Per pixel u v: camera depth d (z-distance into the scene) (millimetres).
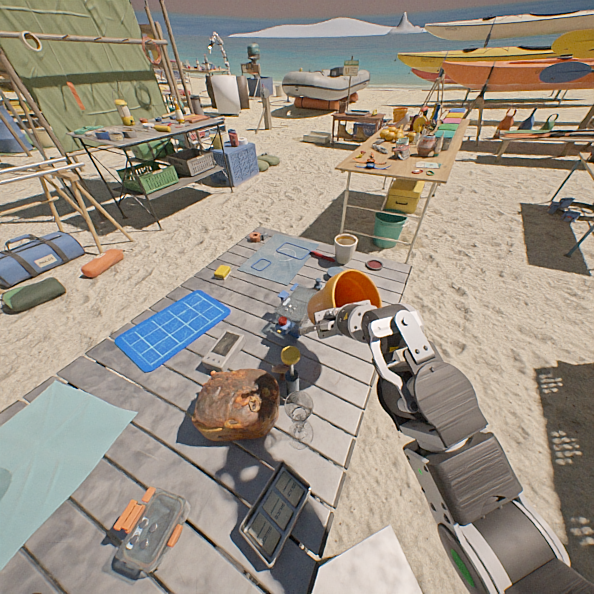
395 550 656
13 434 585
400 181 3030
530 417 1342
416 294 1986
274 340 741
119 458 543
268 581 423
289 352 498
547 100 7180
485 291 2003
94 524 478
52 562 449
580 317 1814
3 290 1947
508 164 3987
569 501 1120
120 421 592
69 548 459
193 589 420
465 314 1833
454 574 970
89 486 514
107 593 423
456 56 5637
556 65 3641
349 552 652
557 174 3623
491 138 5008
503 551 249
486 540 255
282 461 501
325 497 489
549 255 2323
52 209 2388
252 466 523
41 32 2280
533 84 4114
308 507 479
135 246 2505
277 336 752
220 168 3243
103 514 485
